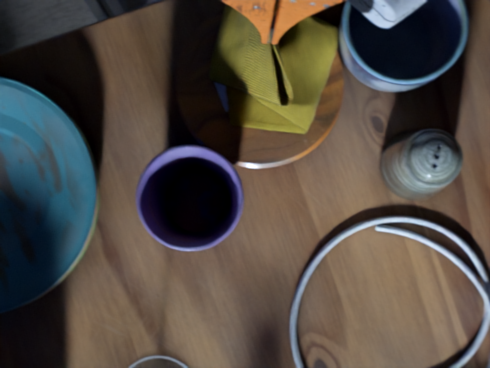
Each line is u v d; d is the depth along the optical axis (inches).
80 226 26.47
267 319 27.55
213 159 25.03
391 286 27.60
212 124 26.45
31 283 26.45
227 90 26.15
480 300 27.56
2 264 26.83
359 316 27.54
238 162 26.86
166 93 27.99
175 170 26.60
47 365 27.49
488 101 27.94
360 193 27.78
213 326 27.54
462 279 27.60
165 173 26.11
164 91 28.00
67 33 28.13
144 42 28.10
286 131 26.38
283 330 27.53
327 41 25.99
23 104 26.83
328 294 27.59
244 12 21.45
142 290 27.62
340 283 27.61
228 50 25.58
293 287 27.61
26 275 26.62
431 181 24.92
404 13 15.17
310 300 27.58
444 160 24.66
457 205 27.74
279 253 27.67
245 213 27.75
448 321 27.52
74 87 28.02
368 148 27.86
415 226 27.71
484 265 27.63
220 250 27.69
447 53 25.60
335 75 26.53
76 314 27.58
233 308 27.57
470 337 27.49
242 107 26.09
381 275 27.62
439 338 27.49
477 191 27.77
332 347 27.49
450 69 28.01
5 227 27.02
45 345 27.53
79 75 28.04
